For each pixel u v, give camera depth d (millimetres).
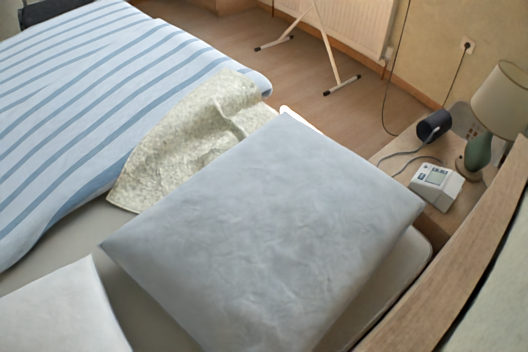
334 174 853
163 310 764
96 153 997
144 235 768
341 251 729
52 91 1190
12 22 2360
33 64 1399
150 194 971
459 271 341
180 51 1351
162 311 763
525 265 228
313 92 2132
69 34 1563
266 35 2589
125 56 1338
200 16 2802
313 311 659
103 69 1282
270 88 1277
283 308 651
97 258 842
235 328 634
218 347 630
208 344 643
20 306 630
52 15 1941
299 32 2640
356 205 793
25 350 561
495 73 802
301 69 2293
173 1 3030
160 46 1381
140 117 1098
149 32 1452
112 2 1786
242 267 700
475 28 1569
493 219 396
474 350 201
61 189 901
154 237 761
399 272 827
